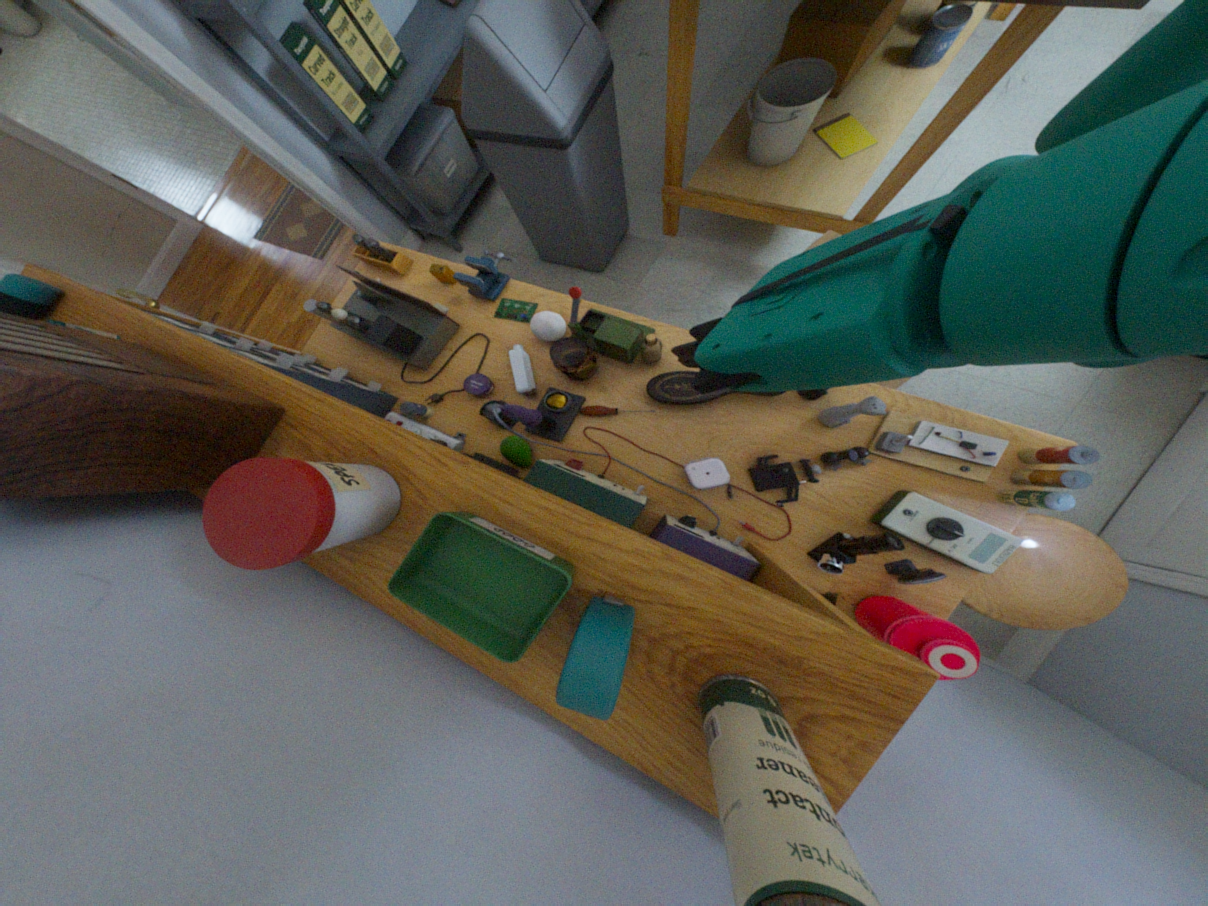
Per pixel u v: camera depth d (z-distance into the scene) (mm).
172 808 136
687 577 224
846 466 502
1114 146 62
